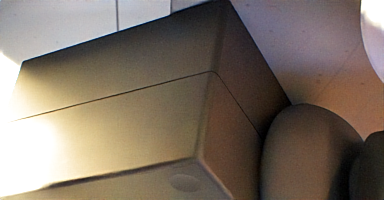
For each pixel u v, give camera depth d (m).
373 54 0.098
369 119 0.155
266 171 0.129
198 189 0.119
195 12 0.132
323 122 0.135
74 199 0.129
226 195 0.119
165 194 0.122
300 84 0.149
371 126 0.157
